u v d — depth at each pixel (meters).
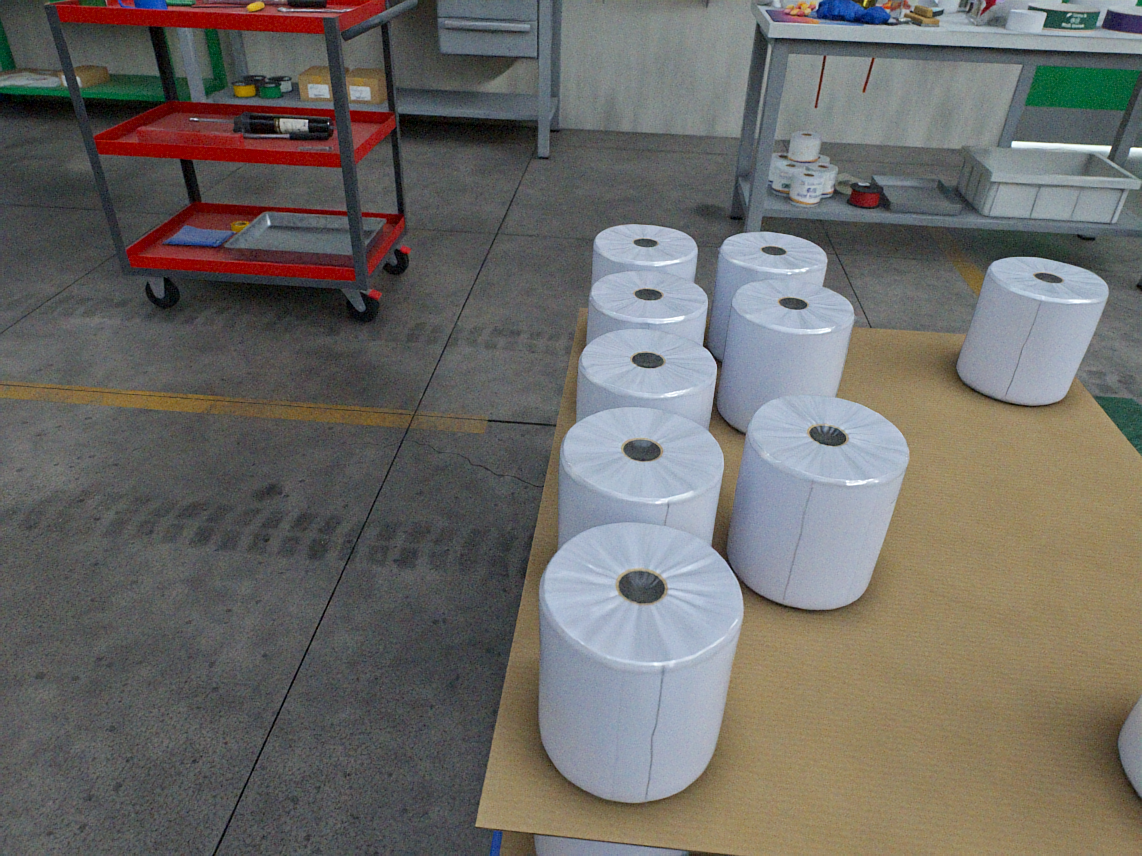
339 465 1.909
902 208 2.945
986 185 2.930
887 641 1.021
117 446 1.946
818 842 0.804
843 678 0.972
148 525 1.718
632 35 4.229
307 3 2.351
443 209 3.375
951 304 2.745
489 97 4.290
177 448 1.946
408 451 1.963
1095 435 1.423
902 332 1.732
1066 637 1.036
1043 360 1.436
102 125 4.294
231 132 2.458
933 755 0.888
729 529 1.120
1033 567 1.140
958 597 1.089
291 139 2.408
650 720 0.751
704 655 0.726
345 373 2.257
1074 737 0.912
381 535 1.712
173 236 2.599
